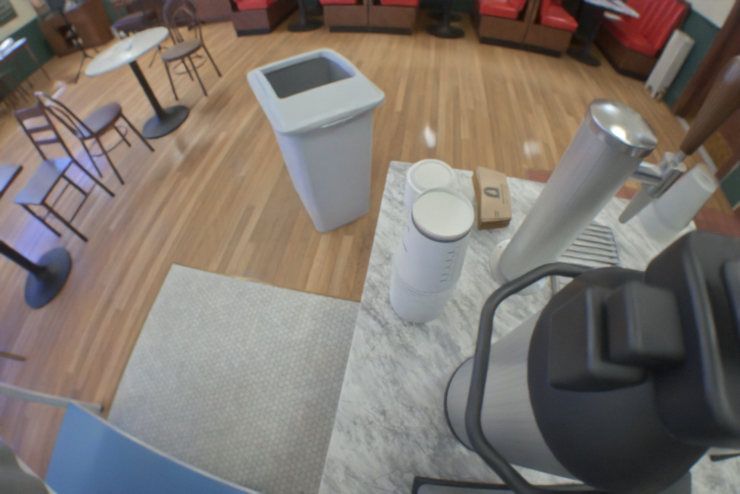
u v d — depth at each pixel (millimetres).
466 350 426
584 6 3030
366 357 428
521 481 143
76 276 1550
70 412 913
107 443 863
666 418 80
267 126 2224
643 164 264
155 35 1828
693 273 87
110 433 887
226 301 1453
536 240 381
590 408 118
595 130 239
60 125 2689
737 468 241
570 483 304
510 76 2574
